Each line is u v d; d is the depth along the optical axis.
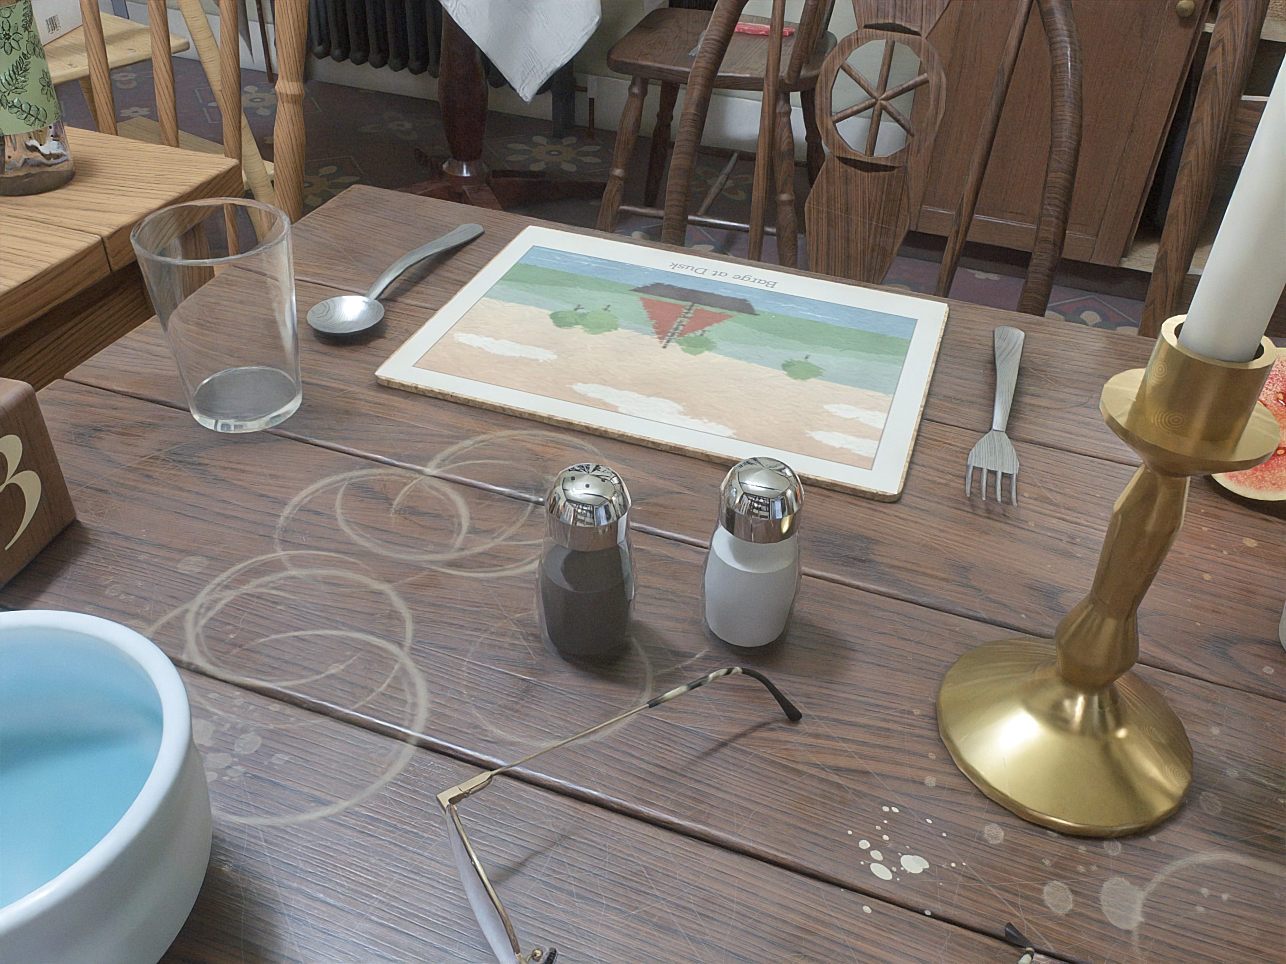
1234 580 0.511
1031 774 0.402
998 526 0.535
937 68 0.968
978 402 0.623
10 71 0.740
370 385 0.611
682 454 0.570
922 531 0.530
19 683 0.360
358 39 3.021
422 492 0.537
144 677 0.339
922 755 0.422
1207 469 0.324
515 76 1.996
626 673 0.449
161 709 0.340
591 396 0.601
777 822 0.395
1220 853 0.393
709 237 2.518
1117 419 0.337
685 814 0.396
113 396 0.591
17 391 0.459
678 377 0.621
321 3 3.029
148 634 0.455
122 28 1.706
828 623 0.477
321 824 0.387
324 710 0.429
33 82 0.755
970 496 0.553
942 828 0.396
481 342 0.642
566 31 1.954
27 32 0.742
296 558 0.496
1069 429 0.605
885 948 0.359
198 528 0.509
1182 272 0.940
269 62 3.195
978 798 0.407
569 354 0.635
